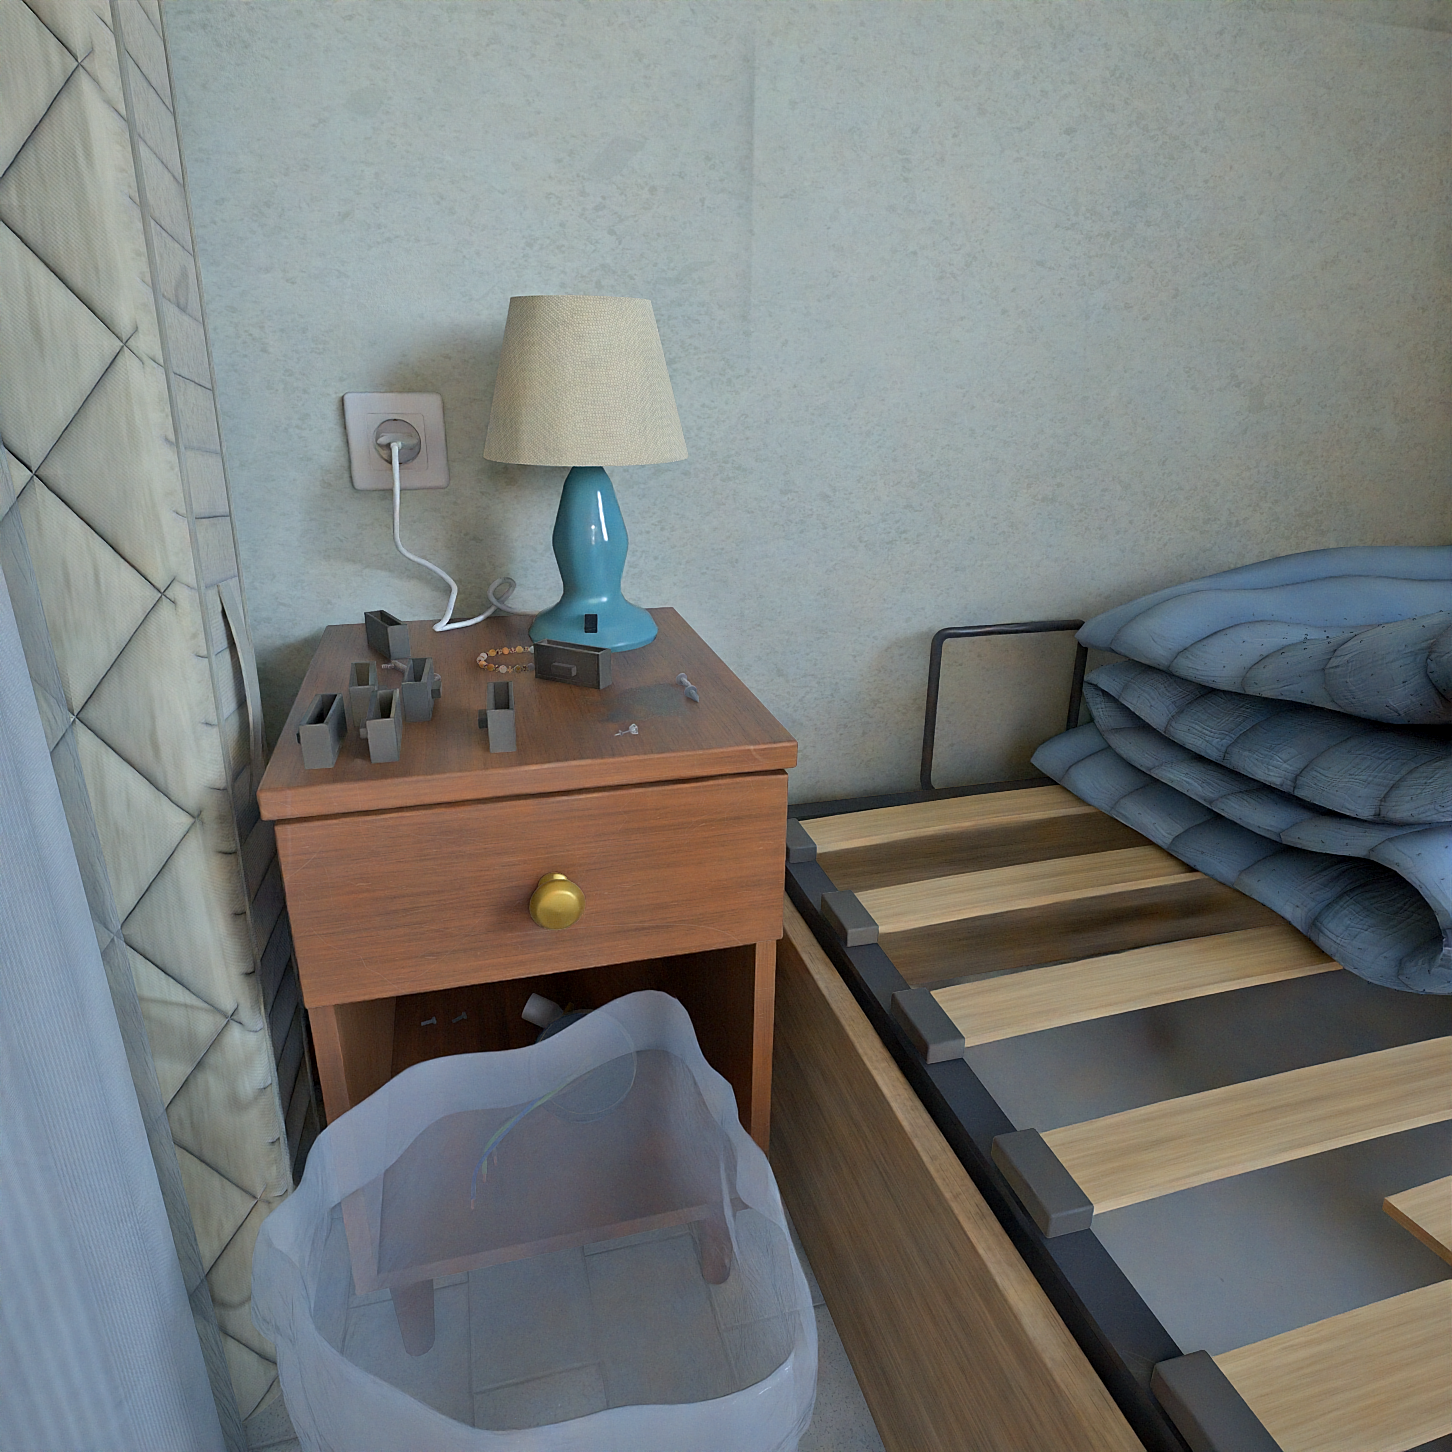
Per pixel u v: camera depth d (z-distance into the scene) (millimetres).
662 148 850
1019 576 1095
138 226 538
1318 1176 898
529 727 651
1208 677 813
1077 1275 498
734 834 646
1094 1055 1051
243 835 647
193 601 584
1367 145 1028
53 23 497
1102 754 992
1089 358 1026
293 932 586
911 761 1142
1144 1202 867
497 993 1036
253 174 778
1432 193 1068
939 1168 582
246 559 874
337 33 761
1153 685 911
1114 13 913
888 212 920
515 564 940
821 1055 758
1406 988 664
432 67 786
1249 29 952
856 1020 712
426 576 921
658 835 631
